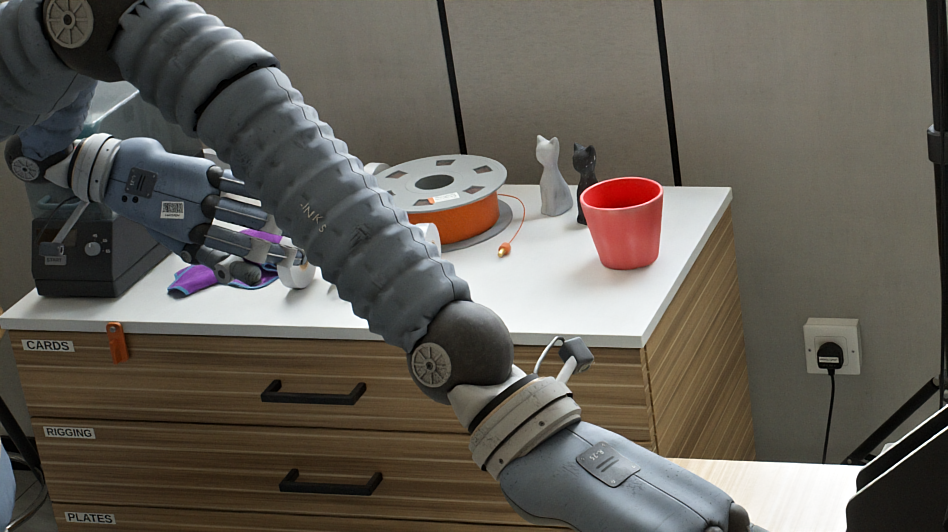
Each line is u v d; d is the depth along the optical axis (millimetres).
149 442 2738
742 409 3010
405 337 1565
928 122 3001
